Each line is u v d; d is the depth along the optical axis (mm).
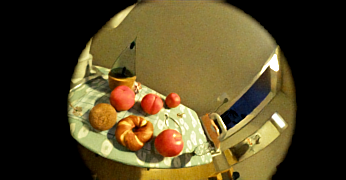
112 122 121
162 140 152
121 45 224
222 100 544
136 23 166
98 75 165
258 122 942
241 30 207
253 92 1924
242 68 401
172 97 335
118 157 100
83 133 62
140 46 262
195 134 349
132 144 123
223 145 1398
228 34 246
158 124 254
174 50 312
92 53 159
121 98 147
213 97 560
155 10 137
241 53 323
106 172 291
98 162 295
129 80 197
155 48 289
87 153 243
